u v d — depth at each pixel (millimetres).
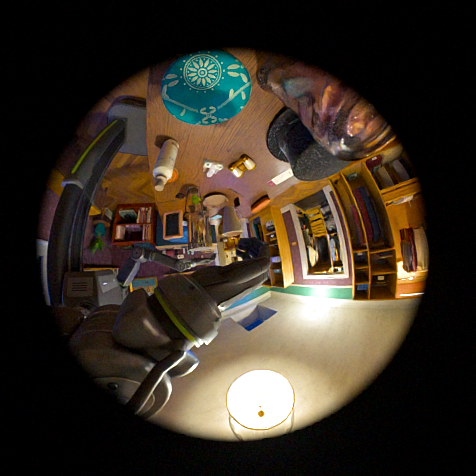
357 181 987
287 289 2774
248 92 67
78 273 112
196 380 592
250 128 185
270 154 284
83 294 104
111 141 187
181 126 149
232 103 90
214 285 72
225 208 676
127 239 1577
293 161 191
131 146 394
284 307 2251
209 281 72
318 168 188
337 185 1304
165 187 368
